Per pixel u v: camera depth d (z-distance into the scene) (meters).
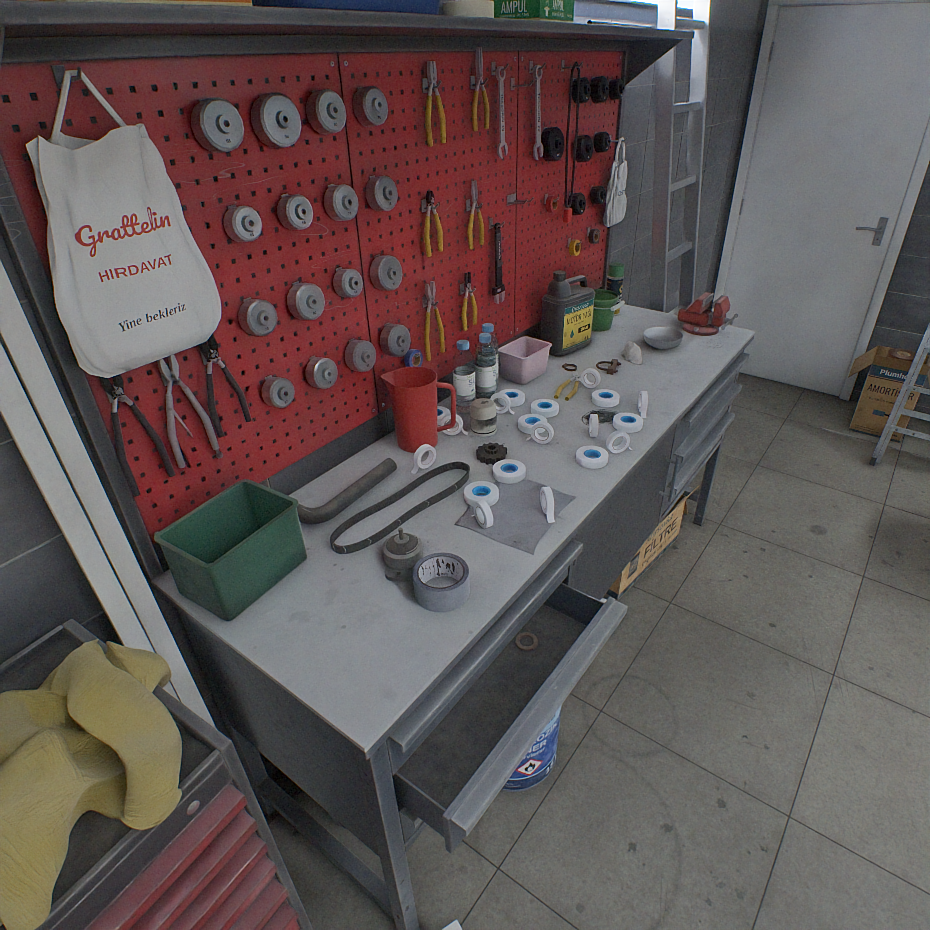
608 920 1.528
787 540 2.717
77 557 1.062
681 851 1.660
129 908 0.801
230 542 1.324
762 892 1.567
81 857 0.803
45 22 0.665
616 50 2.086
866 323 3.533
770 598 2.431
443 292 1.766
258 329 1.250
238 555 1.141
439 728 1.320
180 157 1.061
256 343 1.313
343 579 1.266
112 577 1.120
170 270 1.046
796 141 3.347
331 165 1.320
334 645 1.123
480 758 1.260
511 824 1.735
